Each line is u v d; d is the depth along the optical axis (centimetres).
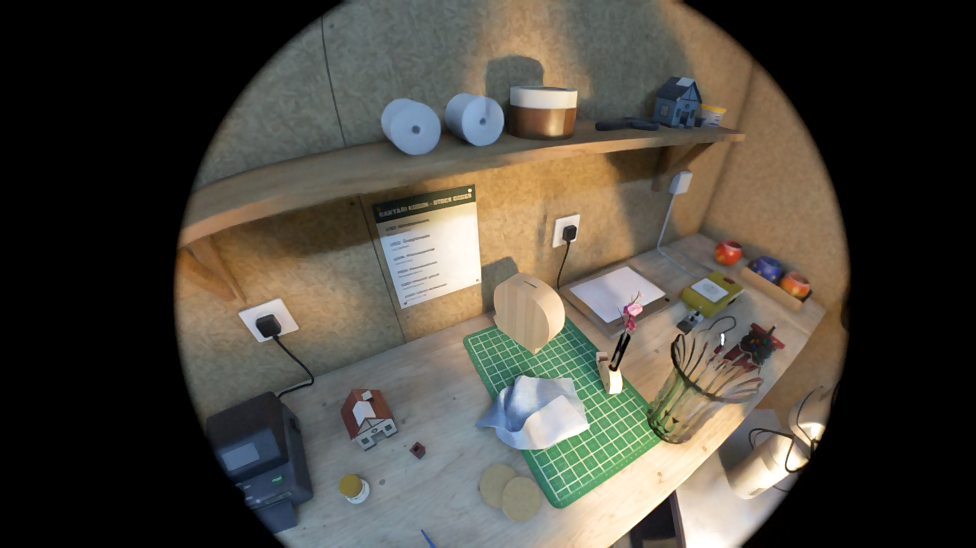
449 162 37.4
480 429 58.9
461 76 47.1
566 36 51.1
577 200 78.0
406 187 53.7
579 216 80.6
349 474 46.4
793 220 90.8
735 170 103.5
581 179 74.4
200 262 39.4
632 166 81.1
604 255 99.1
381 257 59.2
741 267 105.7
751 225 105.1
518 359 72.0
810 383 98.4
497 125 43.0
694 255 111.0
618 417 60.8
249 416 44.8
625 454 54.8
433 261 65.8
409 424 59.2
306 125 39.9
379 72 40.9
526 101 43.9
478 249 70.3
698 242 119.0
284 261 49.4
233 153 36.2
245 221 28.7
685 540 52.9
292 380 64.1
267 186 31.9
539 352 73.8
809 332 79.5
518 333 73.6
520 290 64.3
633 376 69.0
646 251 112.2
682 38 63.1
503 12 43.7
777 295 89.6
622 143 50.3
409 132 37.5
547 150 43.7
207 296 44.5
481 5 41.5
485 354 73.0
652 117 74.0
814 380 96.6
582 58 55.3
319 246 51.4
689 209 111.4
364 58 38.7
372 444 54.7
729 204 110.1
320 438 55.6
